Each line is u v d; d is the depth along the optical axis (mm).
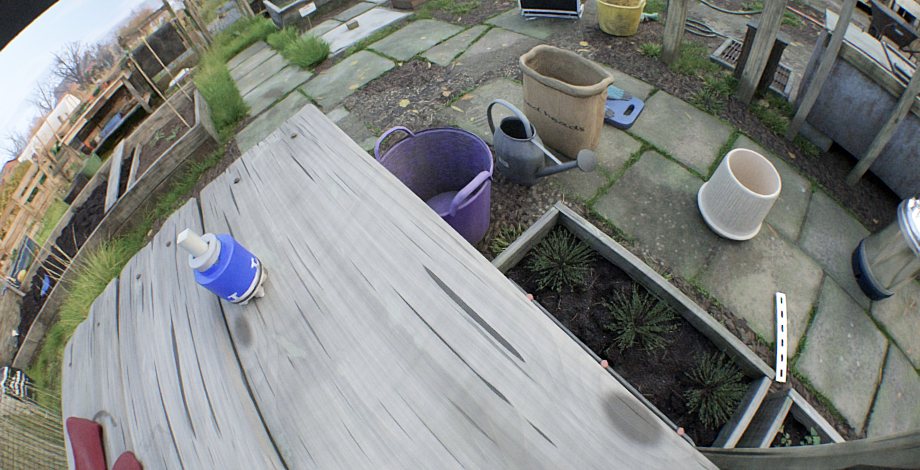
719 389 534
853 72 692
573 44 1819
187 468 151
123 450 158
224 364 192
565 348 165
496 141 1208
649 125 1331
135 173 1870
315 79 2218
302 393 174
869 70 591
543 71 1279
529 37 1945
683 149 1224
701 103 1362
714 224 966
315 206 256
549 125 1244
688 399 576
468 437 148
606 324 713
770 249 908
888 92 567
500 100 1123
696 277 936
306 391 175
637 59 1639
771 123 1193
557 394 152
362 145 1613
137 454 156
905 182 645
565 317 762
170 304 234
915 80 380
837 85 803
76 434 149
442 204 1295
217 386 185
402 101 1762
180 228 291
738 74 1318
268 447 159
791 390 474
